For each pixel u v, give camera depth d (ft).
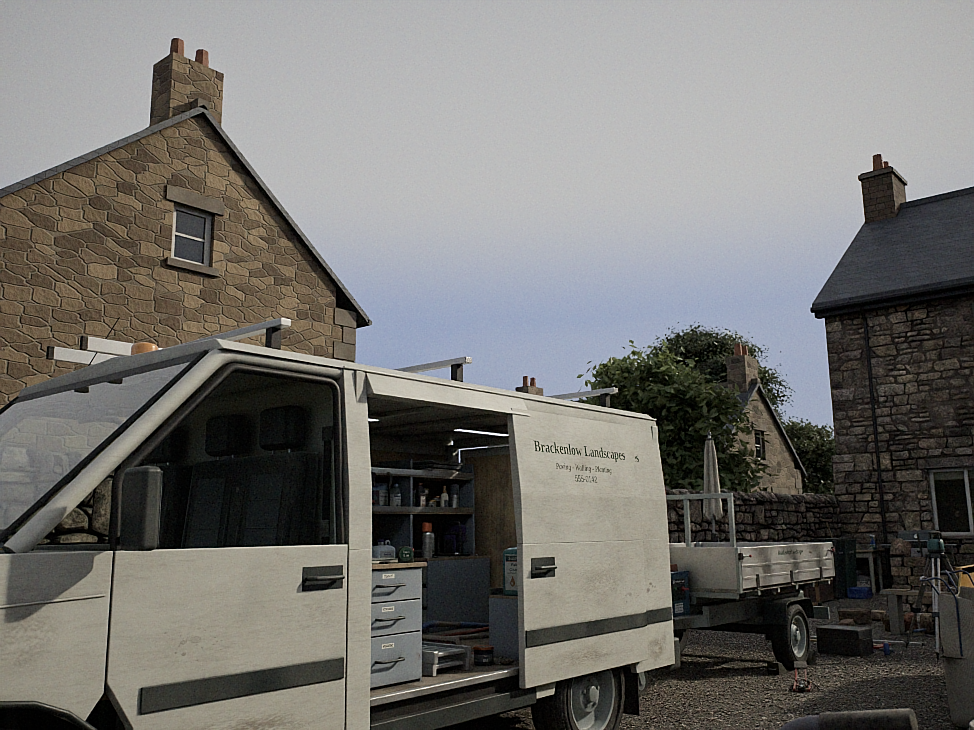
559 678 14.391
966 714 16.885
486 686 13.425
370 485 11.998
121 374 11.995
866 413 54.709
